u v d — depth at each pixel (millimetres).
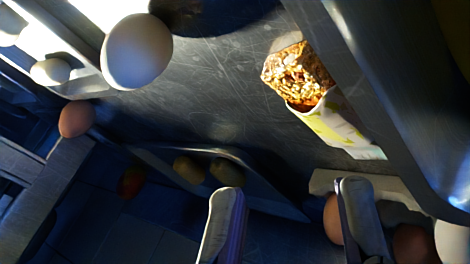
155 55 223
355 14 95
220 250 123
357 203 123
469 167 157
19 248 554
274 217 591
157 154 572
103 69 222
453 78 147
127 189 702
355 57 100
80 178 1168
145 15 227
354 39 97
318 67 202
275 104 278
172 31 250
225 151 391
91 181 1108
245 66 249
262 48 223
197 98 330
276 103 276
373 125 126
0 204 543
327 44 100
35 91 521
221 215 134
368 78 106
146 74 225
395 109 117
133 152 564
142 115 443
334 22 92
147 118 445
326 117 221
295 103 233
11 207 545
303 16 95
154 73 230
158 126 454
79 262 892
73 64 377
